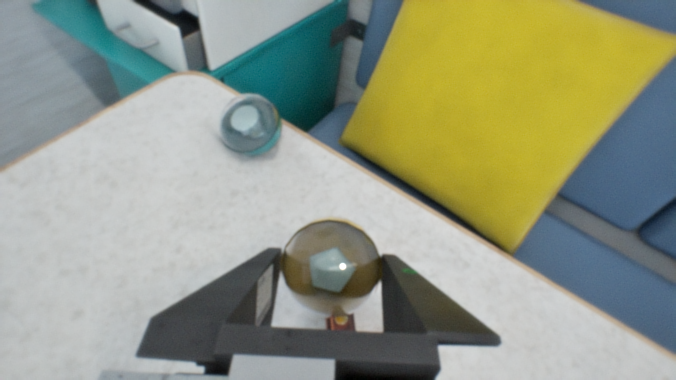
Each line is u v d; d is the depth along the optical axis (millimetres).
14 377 198
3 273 230
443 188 597
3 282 226
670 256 633
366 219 288
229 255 256
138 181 282
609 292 599
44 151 288
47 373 201
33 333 212
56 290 228
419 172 608
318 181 304
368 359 86
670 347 556
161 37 513
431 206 658
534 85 490
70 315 220
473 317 108
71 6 617
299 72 764
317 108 920
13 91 728
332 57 846
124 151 297
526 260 616
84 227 255
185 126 322
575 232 665
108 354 211
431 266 271
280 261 188
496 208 567
